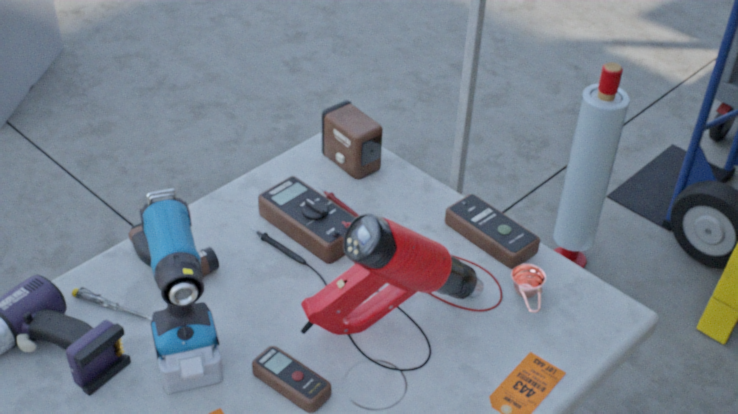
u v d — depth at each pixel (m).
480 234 1.499
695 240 2.561
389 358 1.336
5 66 2.946
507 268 1.485
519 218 2.717
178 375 1.256
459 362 1.335
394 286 1.369
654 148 3.000
